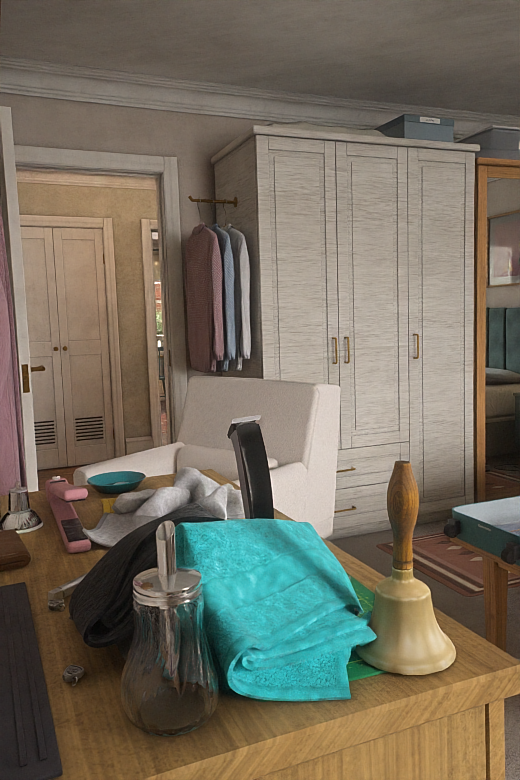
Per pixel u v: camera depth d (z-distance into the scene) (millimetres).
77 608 578
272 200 3094
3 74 3139
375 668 514
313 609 525
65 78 3235
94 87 3307
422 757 500
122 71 3244
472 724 517
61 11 2632
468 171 3516
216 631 474
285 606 524
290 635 502
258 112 3664
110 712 473
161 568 451
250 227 3163
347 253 3267
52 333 5300
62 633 595
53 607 638
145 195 5507
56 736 448
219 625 474
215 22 2757
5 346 1164
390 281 3382
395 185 3353
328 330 3260
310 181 3159
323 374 3276
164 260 3574
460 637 564
